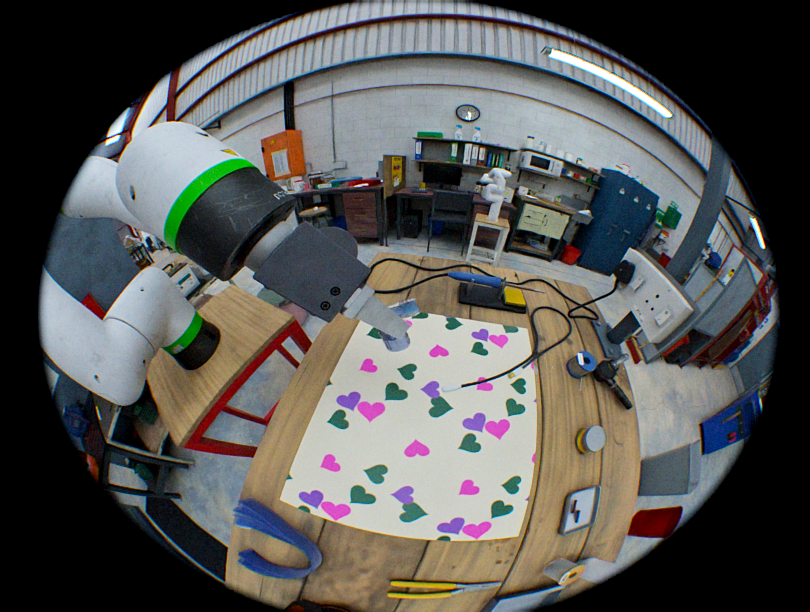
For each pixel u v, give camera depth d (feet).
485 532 0.415
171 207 0.183
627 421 0.734
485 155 6.227
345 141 6.503
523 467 0.684
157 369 0.847
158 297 0.605
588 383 1.017
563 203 6.859
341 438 0.825
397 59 2.323
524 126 4.480
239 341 1.177
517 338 1.315
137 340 0.414
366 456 0.765
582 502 0.411
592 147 3.944
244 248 0.365
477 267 1.935
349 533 0.421
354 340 1.284
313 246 0.441
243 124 4.725
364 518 0.501
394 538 0.418
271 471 0.623
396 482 0.668
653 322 0.702
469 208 6.014
